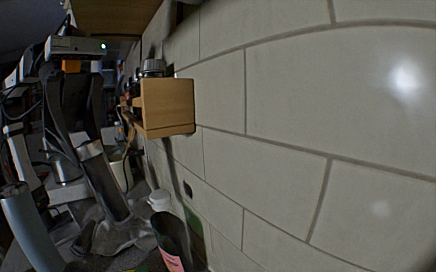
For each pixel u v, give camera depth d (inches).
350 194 3.08
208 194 8.56
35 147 71.82
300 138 4.05
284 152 4.51
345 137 3.11
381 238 2.31
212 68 6.53
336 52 2.91
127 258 10.85
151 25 14.12
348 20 2.46
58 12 28.67
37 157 73.33
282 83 4.21
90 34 13.40
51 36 3.69
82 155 6.23
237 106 5.75
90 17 10.02
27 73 5.47
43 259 4.22
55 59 4.49
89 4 8.03
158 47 11.81
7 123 6.24
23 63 5.20
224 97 6.23
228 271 8.67
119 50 25.93
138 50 20.15
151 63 8.31
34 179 9.21
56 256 5.56
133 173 27.41
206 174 8.32
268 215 5.31
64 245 9.30
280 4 3.63
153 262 11.07
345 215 3.17
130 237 13.16
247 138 5.69
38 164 13.78
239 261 7.35
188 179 10.41
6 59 25.70
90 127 7.86
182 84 7.45
